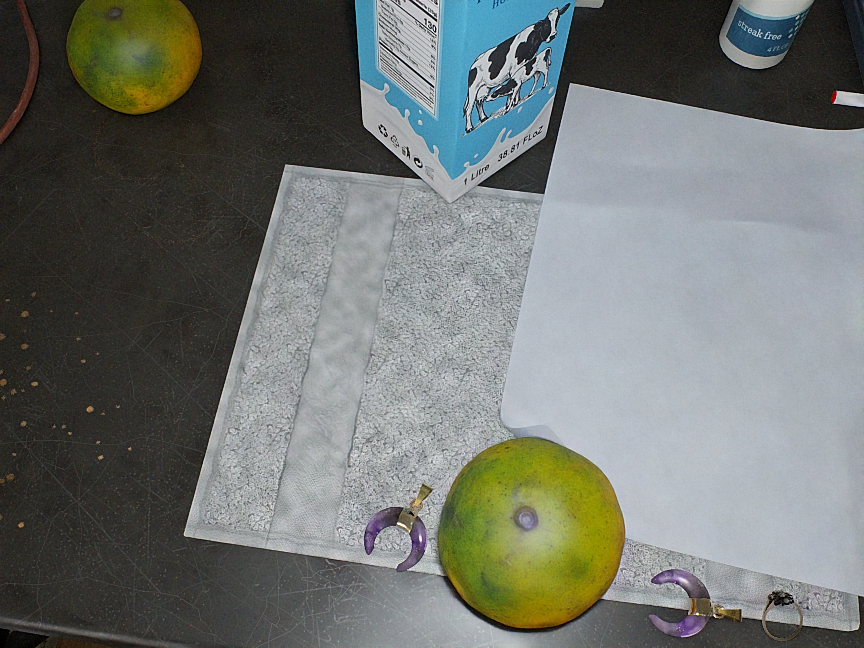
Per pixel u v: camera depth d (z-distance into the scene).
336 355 0.413
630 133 0.482
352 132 0.483
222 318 0.427
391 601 0.361
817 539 0.369
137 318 0.427
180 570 0.368
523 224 0.449
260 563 0.369
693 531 0.371
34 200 0.462
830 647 0.351
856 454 0.388
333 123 0.487
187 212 0.458
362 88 0.449
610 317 0.422
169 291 0.434
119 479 0.387
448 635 0.355
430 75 0.385
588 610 0.359
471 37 0.350
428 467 0.386
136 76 0.447
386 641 0.354
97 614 0.359
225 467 0.386
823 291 0.428
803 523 0.372
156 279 0.438
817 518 0.373
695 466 0.385
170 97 0.469
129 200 0.462
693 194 0.459
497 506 0.315
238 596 0.362
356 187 0.460
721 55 0.512
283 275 0.434
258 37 0.520
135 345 0.420
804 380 0.405
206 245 0.447
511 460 0.328
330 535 0.371
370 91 0.444
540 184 0.466
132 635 0.356
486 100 0.397
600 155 0.474
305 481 0.383
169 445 0.395
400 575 0.367
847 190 0.459
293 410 0.399
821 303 0.425
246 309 0.425
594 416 0.397
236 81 0.502
